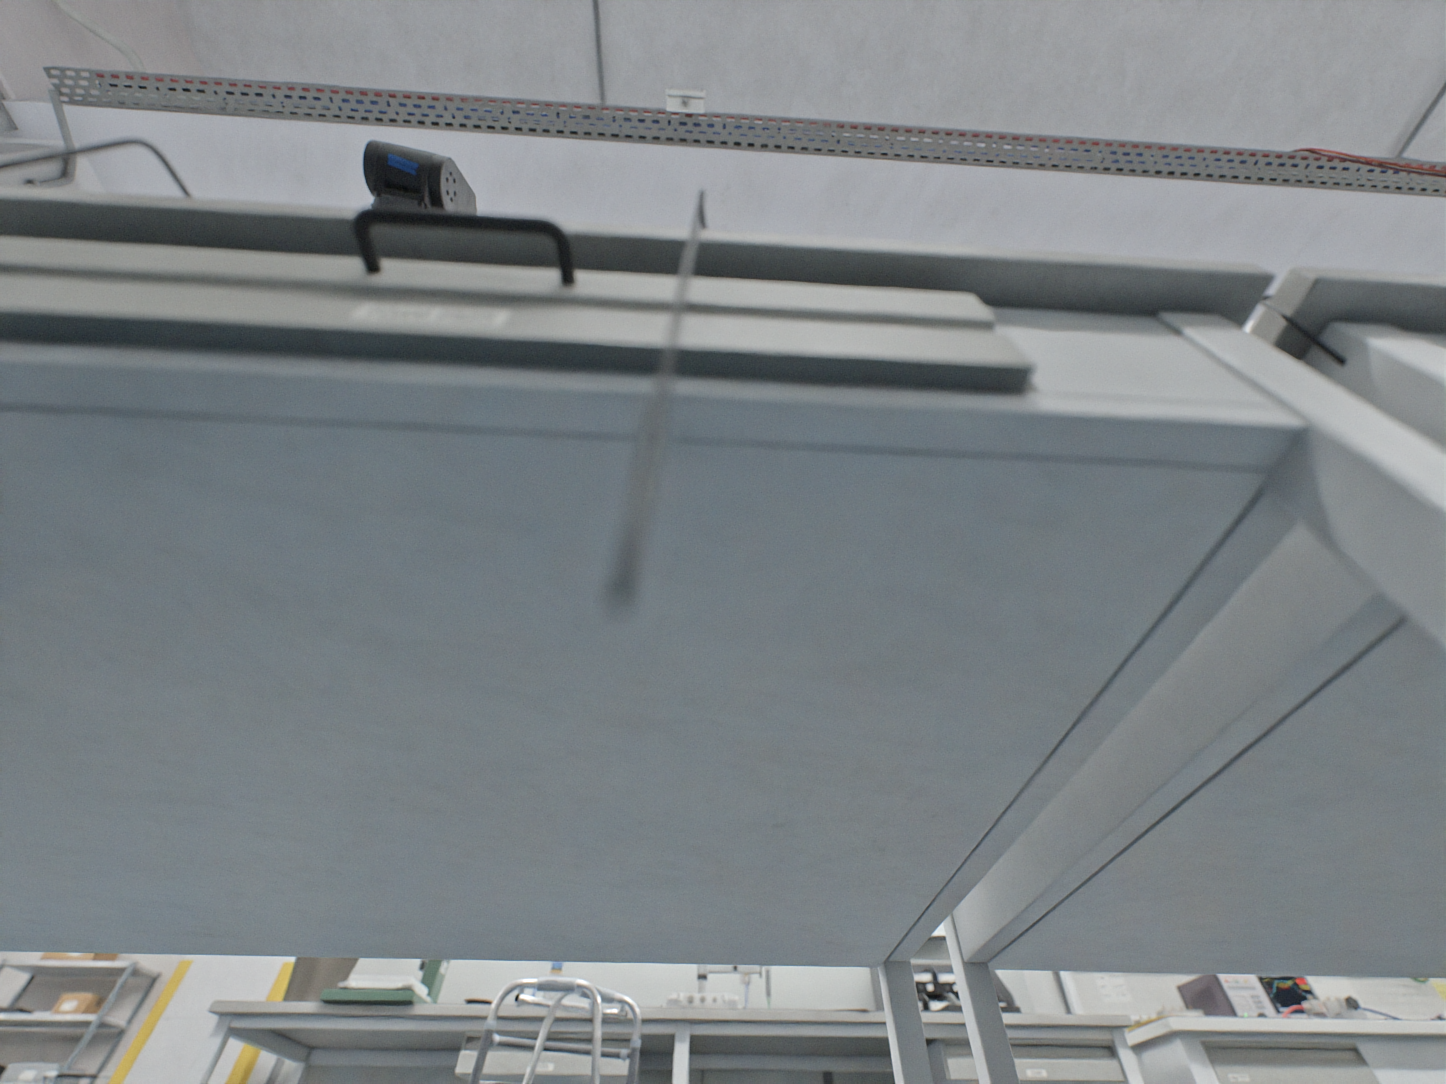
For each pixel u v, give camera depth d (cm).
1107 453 34.8
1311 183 172.5
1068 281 44.6
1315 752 57.2
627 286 39.8
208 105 158.3
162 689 50.8
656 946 99.6
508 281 39.2
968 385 34.5
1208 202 173.7
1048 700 51.5
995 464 35.3
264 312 33.2
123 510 37.8
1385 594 29.5
